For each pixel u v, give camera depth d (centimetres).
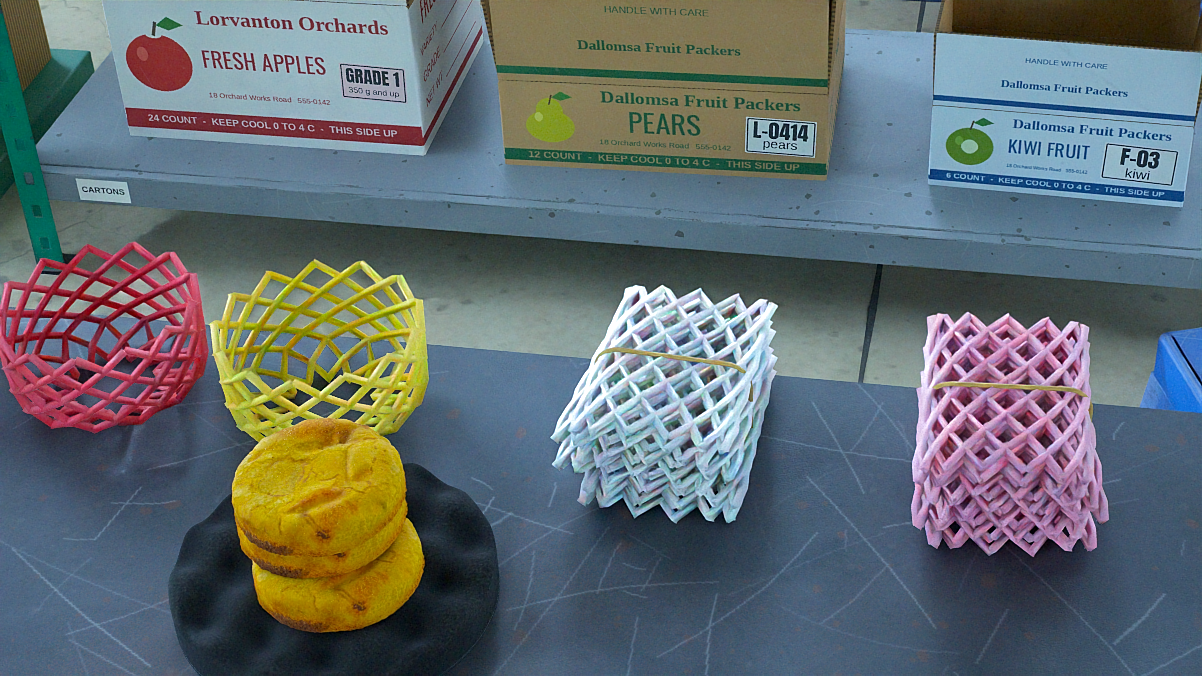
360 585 87.8
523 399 104.3
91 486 100.5
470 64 273.0
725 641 89.9
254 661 87.2
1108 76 229.8
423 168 253.0
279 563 88.0
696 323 101.0
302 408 97.8
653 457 94.1
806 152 244.3
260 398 98.2
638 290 102.7
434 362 107.2
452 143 257.5
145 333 110.5
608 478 95.7
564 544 95.4
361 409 98.7
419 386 101.8
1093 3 247.0
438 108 259.6
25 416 105.2
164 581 94.7
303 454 89.4
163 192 255.1
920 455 91.8
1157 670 87.2
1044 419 92.7
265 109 256.2
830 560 93.7
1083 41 249.8
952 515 93.1
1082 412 93.3
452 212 247.7
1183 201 237.7
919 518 93.2
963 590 91.7
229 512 95.5
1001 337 99.3
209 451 102.2
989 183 242.4
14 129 253.6
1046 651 88.4
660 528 96.0
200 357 104.7
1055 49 229.1
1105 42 249.2
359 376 97.8
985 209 239.6
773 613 91.1
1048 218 237.5
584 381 98.5
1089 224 236.1
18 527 98.3
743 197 244.2
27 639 92.1
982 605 90.9
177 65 254.9
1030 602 90.9
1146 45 248.1
